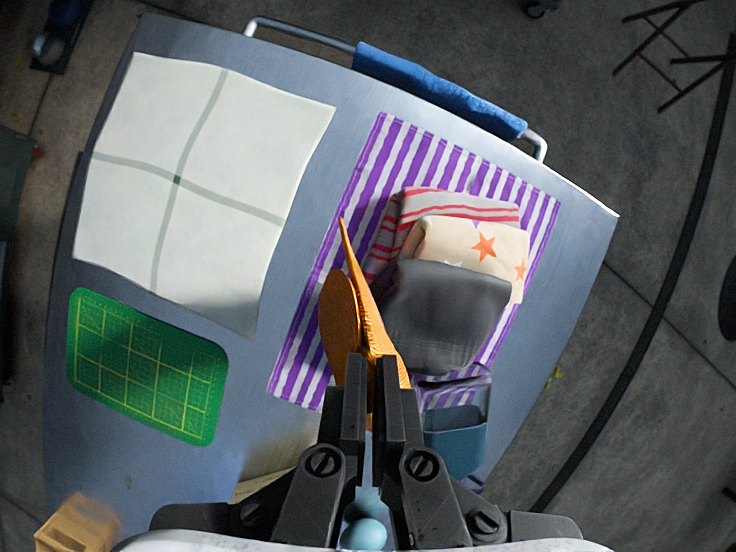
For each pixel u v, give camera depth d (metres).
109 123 0.326
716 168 1.296
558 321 0.393
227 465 0.402
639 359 1.429
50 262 1.198
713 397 1.541
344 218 0.359
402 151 0.352
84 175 0.334
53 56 1.019
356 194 0.357
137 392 0.376
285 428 0.395
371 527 0.389
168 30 0.313
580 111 1.222
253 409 0.389
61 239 0.343
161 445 0.393
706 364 1.487
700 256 1.367
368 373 0.110
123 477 0.401
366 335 0.123
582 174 1.265
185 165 0.341
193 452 0.396
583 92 1.209
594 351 1.398
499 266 0.344
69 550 0.367
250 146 0.343
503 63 1.179
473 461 0.354
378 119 0.346
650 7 1.144
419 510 0.059
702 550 1.897
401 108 0.346
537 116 1.220
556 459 1.490
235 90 0.331
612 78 1.202
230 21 1.097
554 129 1.231
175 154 0.339
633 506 1.637
